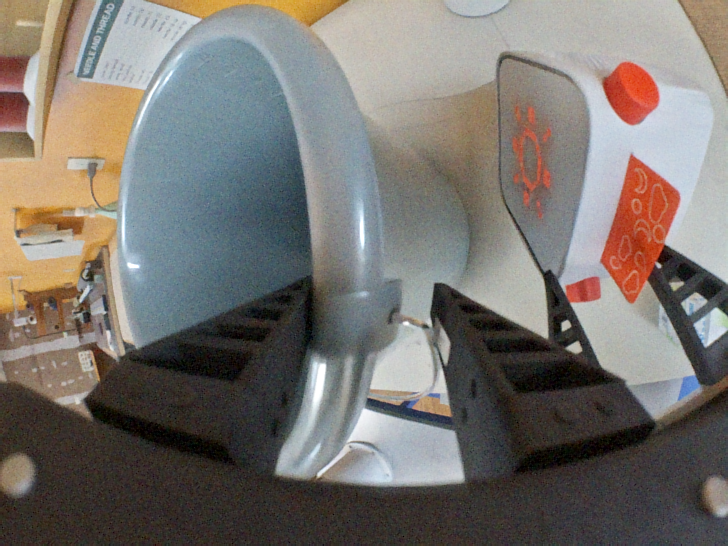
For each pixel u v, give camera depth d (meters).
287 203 0.362
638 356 0.231
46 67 0.165
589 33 0.212
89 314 2.284
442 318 0.091
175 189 0.248
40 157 0.306
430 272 0.193
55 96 0.309
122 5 0.226
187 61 0.143
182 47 0.131
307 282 0.099
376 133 0.154
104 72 0.332
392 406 0.542
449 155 0.325
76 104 0.364
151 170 0.219
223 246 0.310
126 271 0.226
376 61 0.357
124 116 0.482
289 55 0.080
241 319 0.069
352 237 0.078
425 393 0.140
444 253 0.219
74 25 0.206
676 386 0.529
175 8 0.281
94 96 0.374
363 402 0.095
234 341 0.058
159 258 0.253
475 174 0.312
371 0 0.345
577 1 0.207
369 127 0.150
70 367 4.306
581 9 0.208
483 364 0.056
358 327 0.081
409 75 0.335
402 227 0.147
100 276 1.455
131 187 0.213
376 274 0.083
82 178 0.641
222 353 0.056
